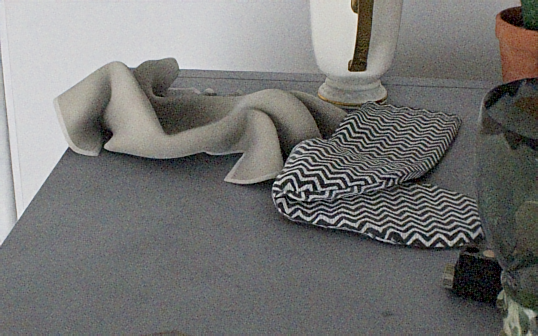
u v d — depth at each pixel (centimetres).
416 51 121.9
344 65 86.4
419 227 67.0
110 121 83.7
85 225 70.2
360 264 64.6
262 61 125.6
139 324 59.1
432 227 67.0
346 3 83.7
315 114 81.7
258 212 71.4
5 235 141.7
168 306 60.8
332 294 61.5
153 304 61.0
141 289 62.6
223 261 65.4
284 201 69.8
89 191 75.0
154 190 74.9
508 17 87.8
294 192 69.5
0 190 139.0
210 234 68.7
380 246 66.6
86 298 61.8
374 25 84.4
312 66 124.8
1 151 136.6
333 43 85.9
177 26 125.5
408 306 60.1
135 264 65.3
